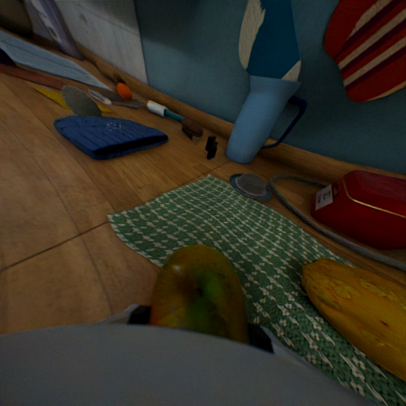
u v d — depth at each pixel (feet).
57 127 0.875
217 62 1.555
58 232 0.480
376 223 0.687
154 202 0.657
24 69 1.663
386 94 0.905
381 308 0.321
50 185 0.620
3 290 0.379
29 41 2.822
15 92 1.227
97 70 3.213
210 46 1.551
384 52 0.868
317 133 1.243
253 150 1.126
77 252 0.443
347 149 1.188
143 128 1.119
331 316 0.366
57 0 3.447
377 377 0.414
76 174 0.701
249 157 1.186
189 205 0.694
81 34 3.418
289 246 0.630
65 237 0.471
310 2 1.083
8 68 1.542
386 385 0.411
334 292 0.361
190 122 1.490
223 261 0.314
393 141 1.076
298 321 0.432
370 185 0.704
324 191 0.932
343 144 1.187
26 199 0.554
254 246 0.587
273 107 0.904
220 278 0.279
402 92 1.001
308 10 1.093
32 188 0.594
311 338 0.416
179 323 0.224
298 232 0.707
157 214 0.607
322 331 0.436
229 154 1.243
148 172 0.844
